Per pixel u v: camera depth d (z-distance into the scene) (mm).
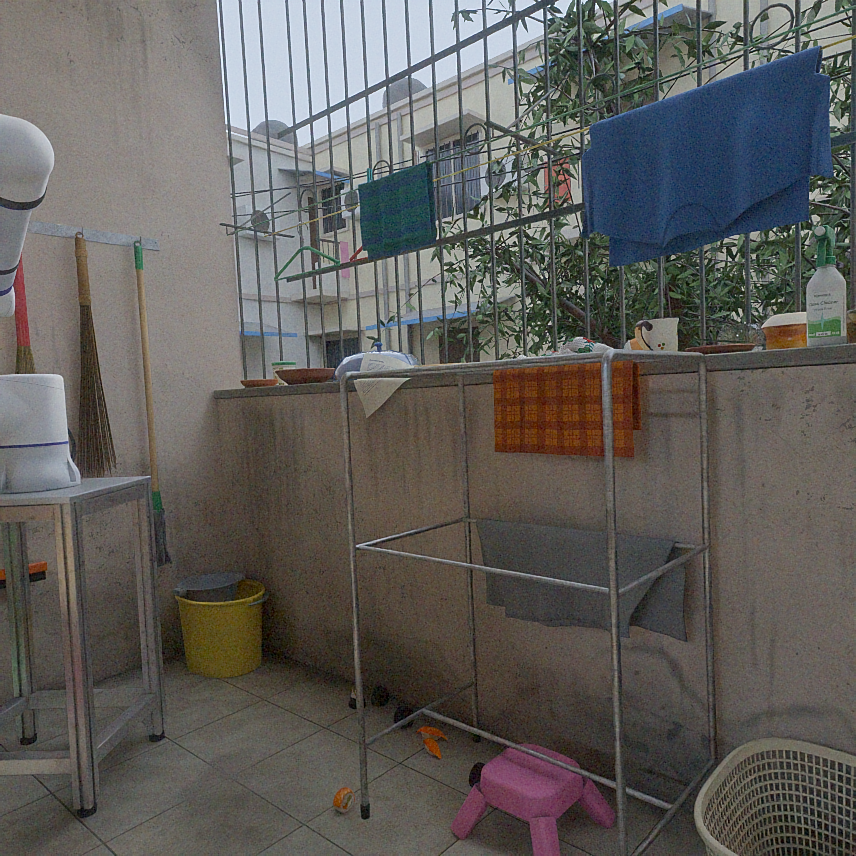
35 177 1431
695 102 1548
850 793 1261
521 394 1582
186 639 2341
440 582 1910
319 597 2291
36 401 1634
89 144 2288
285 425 2350
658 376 1442
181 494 2531
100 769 1753
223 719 1988
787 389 1278
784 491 1294
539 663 1703
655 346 1533
